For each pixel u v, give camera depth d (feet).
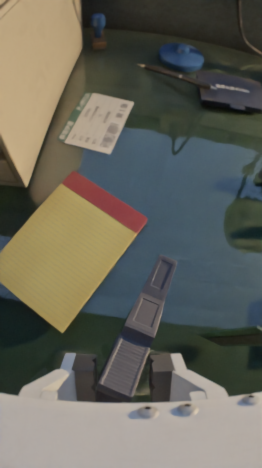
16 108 0.804
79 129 1.174
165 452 0.192
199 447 0.195
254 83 1.323
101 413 0.242
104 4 1.357
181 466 0.175
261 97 1.286
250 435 0.202
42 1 0.711
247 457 0.176
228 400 0.260
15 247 0.956
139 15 1.424
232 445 0.193
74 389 0.365
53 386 0.326
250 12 1.259
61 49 1.056
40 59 0.875
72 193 1.040
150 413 0.238
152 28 1.511
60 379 0.338
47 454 0.182
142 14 1.414
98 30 1.303
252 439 0.196
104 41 1.349
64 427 0.218
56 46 0.987
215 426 0.220
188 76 1.246
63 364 0.377
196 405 0.255
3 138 0.769
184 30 1.493
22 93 0.817
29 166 1.029
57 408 0.244
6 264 0.934
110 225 1.008
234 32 1.431
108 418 0.235
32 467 0.164
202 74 1.304
